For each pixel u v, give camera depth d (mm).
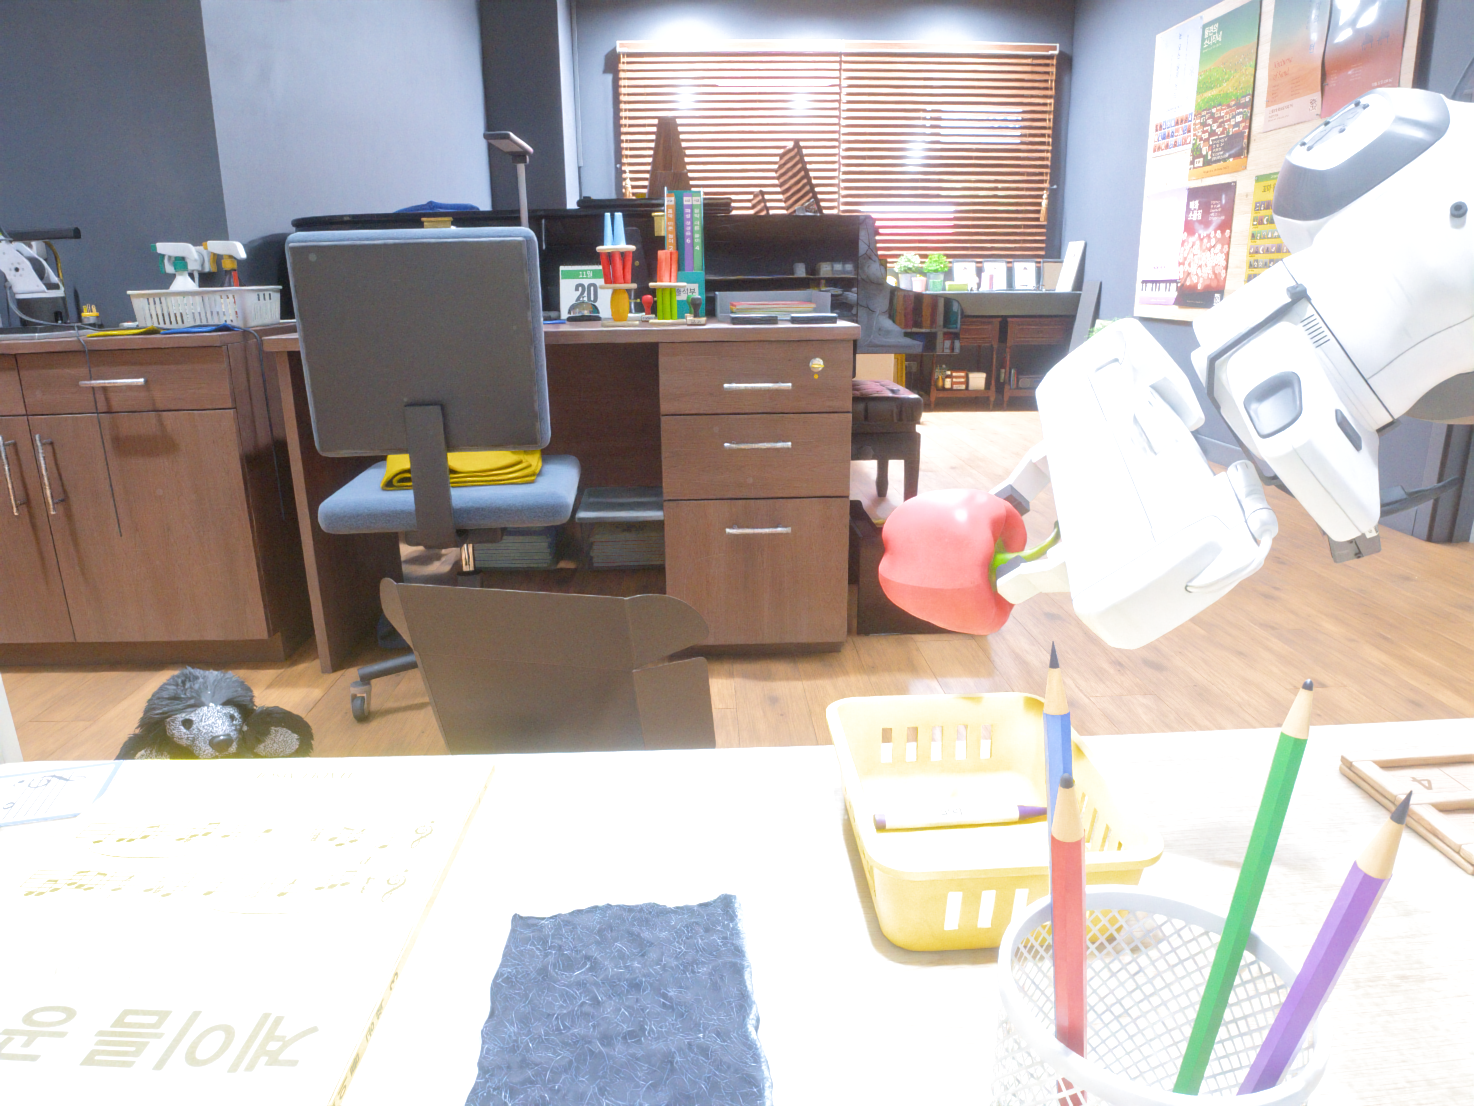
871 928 406
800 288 2494
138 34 2144
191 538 1987
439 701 1308
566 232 2429
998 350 6309
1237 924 249
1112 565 420
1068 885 202
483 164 5119
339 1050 330
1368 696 1890
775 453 1966
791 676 2042
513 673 1248
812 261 2475
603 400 2444
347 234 1452
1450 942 383
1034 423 5492
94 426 1909
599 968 359
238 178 2334
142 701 1938
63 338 1875
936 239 6172
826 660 2124
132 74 2168
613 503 2910
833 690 1969
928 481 3958
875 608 2245
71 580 2002
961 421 5585
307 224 2435
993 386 5959
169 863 439
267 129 2495
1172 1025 347
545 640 1206
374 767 531
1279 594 2514
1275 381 382
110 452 1926
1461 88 432
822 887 435
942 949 389
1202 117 4242
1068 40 5763
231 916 402
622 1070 308
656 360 2420
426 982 376
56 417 1900
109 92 2177
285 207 2613
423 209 2589
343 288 1461
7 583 1998
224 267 2122
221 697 1346
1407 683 1946
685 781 530
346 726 1827
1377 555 2855
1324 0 3336
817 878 442
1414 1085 313
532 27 5088
